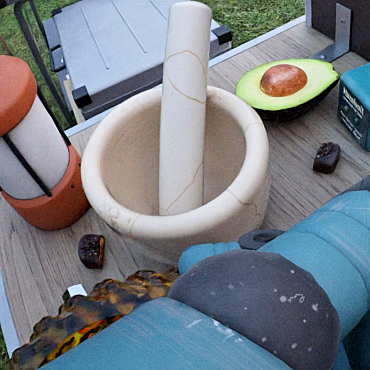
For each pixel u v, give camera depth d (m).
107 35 0.695
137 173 0.265
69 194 0.265
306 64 0.398
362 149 0.345
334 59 0.459
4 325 0.185
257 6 2.055
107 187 0.213
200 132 0.247
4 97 0.207
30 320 0.195
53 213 0.254
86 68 0.610
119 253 0.257
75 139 0.362
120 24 0.727
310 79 0.378
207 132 0.287
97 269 0.243
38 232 0.264
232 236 0.205
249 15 1.972
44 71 0.918
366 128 0.323
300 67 0.394
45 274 0.231
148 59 0.625
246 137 0.238
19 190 0.233
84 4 0.814
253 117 0.248
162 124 0.243
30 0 1.374
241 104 0.258
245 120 0.247
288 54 0.475
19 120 0.215
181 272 0.080
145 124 0.272
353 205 0.053
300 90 0.365
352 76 0.340
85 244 0.244
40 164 0.240
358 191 0.058
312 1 0.495
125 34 0.695
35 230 0.265
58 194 0.254
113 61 0.624
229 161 0.281
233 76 0.444
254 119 0.246
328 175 0.323
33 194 0.241
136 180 0.262
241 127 0.248
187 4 0.249
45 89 1.531
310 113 0.389
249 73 0.390
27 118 0.229
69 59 0.634
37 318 0.197
